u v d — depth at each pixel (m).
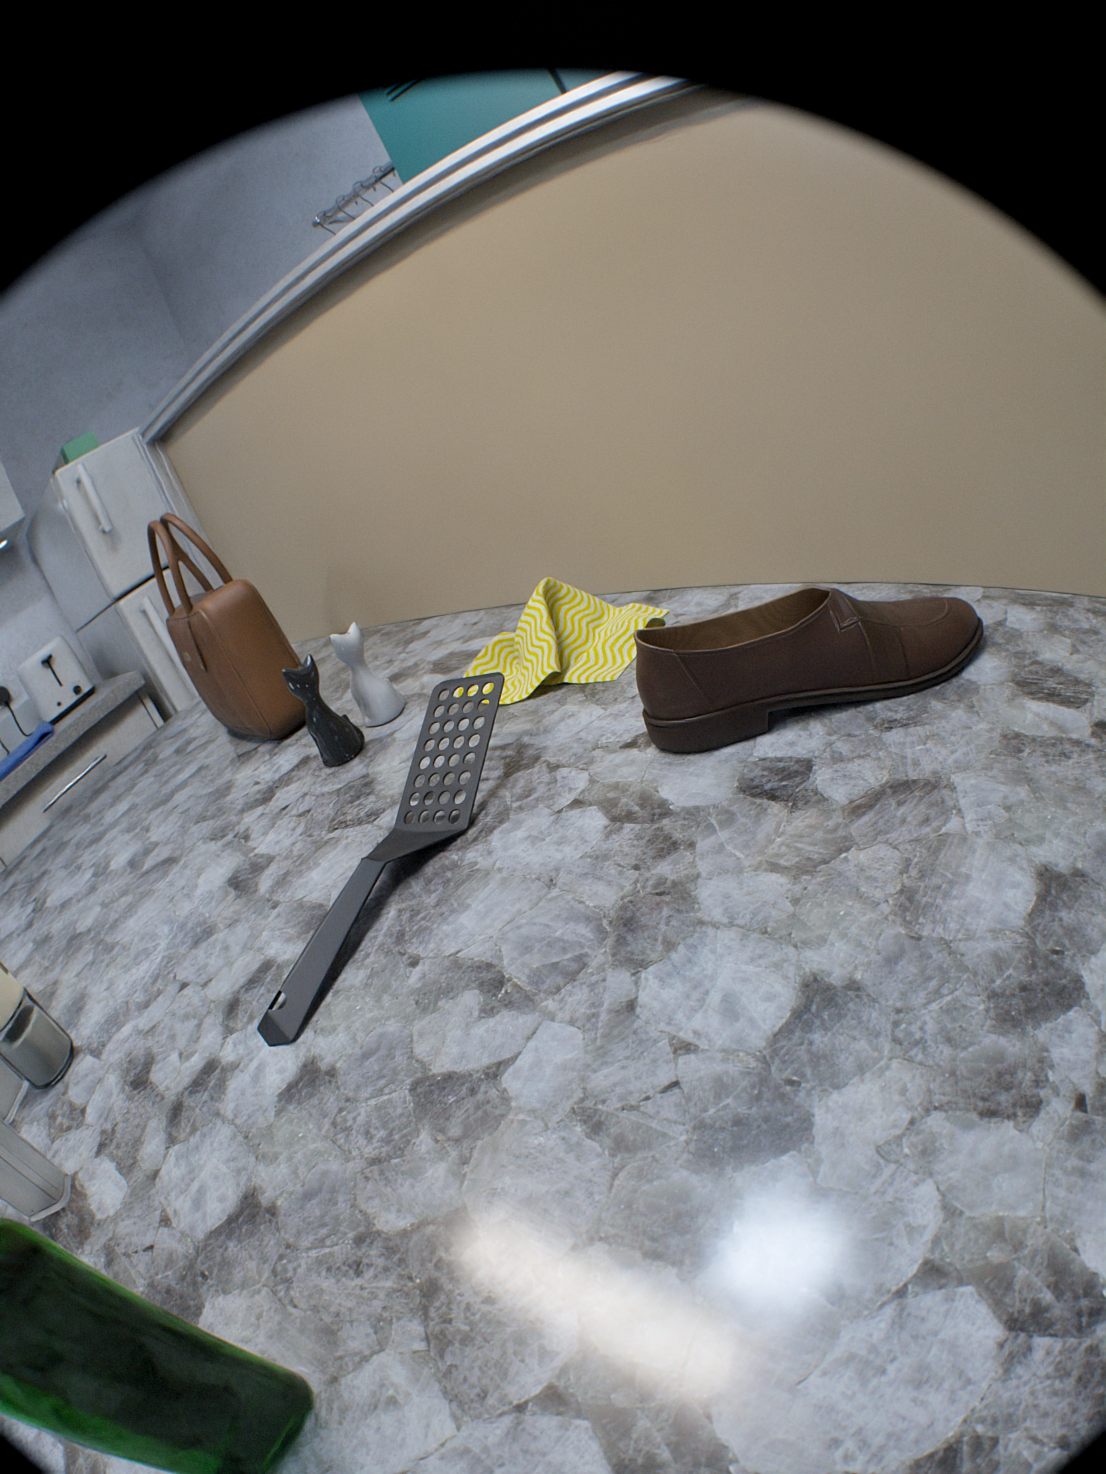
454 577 0.944
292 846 0.596
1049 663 0.418
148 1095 0.403
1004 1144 0.210
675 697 0.460
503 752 0.584
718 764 0.464
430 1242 0.268
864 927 0.318
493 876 0.456
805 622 0.436
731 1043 0.298
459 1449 0.189
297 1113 0.352
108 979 0.544
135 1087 0.414
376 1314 0.246
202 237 1.263
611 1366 0.204
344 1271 0.267
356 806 0.608
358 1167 0.312
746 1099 0.274
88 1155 0.374
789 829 0.390
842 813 0.384
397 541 0.952
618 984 0.349
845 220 0.358
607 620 0.701
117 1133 0.383
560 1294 0.233
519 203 0.482
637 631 0.471
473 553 0.893
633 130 0.367
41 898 0.798
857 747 0.425
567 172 0.432
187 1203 0.321
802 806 0.401
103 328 1.415
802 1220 0.224
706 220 0.422
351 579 1.069
